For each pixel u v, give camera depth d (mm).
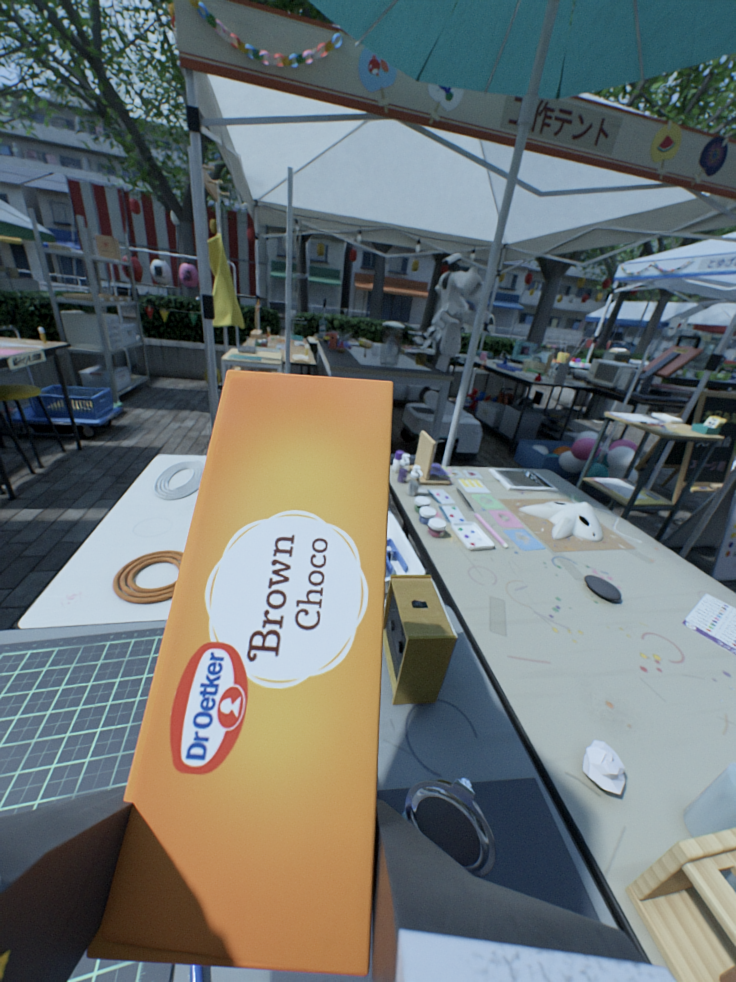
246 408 122
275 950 76
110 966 225
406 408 3157
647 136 1604
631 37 1101
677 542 2195
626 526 910
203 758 87
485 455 3343
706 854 266
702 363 5376
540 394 4206
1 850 60
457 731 377
